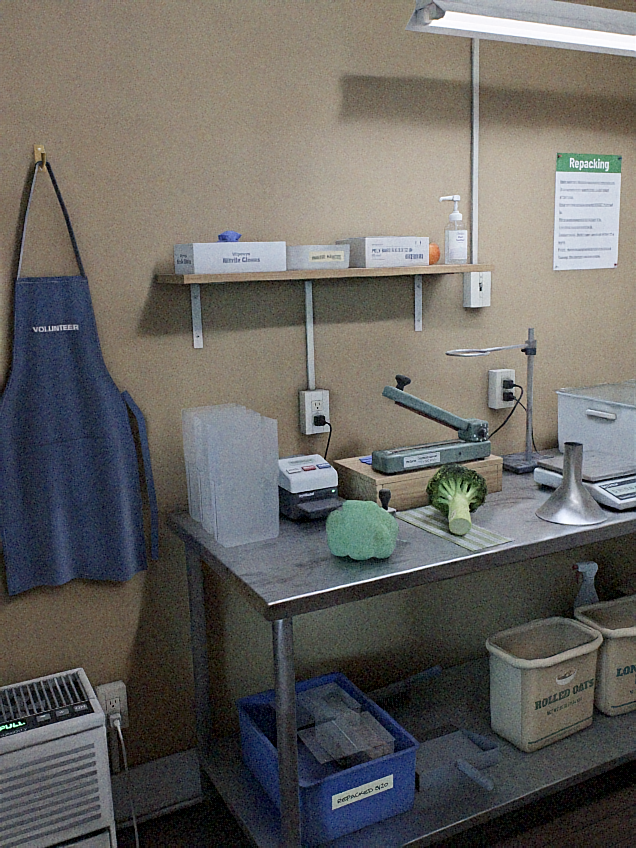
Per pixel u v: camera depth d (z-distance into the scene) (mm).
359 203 2257
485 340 2534
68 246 1924
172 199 2019
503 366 2584
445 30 1894
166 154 1994
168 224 2024
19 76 1819
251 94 2068
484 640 2735
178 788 2272
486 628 2730
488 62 2376
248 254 1927
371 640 2519
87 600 2084
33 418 1918
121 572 2051
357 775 1847
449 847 2101
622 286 2764
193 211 2048
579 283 2674
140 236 1997
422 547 1814
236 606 2284
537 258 2576
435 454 2106
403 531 1924
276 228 2157
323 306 2258
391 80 2242
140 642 2169
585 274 2679
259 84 2073
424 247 2139
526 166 2499
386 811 1908
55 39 1840
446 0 1771
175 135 1997
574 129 2561
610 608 2446
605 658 2284
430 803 1968
